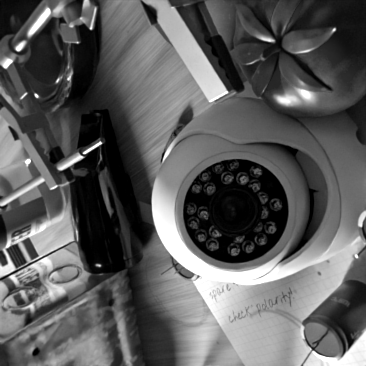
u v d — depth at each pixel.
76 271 0.392
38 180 0.238
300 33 0.167
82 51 0.307
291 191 0.200
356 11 0.163
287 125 0.203
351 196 0.209
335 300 0.232
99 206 0.329
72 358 0.369
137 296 0.398
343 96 0.175
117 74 0.316
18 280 0.390
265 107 0.210
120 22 0.297
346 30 0.164
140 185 0.342
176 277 0.351
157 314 0.387
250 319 0.310
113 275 0.382
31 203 0.397
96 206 0.329
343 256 0.244
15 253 0.537
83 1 0.187
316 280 0.261
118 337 0.399
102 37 0.313
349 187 0.208
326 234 0.208
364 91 0.179
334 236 0.215
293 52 0.172
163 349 0.400
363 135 0.214
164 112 0.298
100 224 0.330
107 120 0.338
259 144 0.202
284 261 0.206
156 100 0.299
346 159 0.207
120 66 0.311
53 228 0.460
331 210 0.204
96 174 0.326
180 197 0.200
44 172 0.225
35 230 0.412
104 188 0.328
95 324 0.378
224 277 0.209
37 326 0.341
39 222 0.408
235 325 0.323
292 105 0.186
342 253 0.244
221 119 0.209
